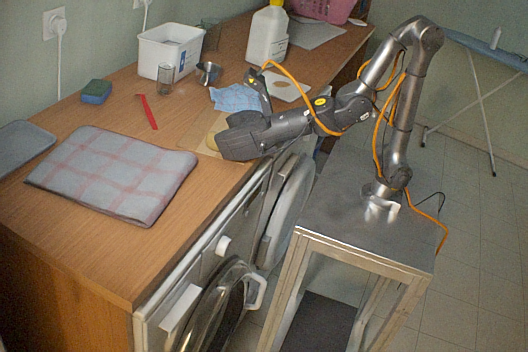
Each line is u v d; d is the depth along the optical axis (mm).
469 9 3054
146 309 743
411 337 1842
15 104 1031
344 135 3233
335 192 1161
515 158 3444
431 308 2002
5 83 968
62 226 789
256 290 1796
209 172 1016
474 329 1922
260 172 1144
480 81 3288
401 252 1014
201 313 1005
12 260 810
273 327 1232
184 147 1073
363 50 2558
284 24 1529
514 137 3375
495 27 3033
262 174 1159
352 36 2165
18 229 755
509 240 2561
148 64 1321
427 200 1212
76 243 764
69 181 868
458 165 3223
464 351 1804
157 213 850
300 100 1414
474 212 2744
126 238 802
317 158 2906
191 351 982
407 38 919
